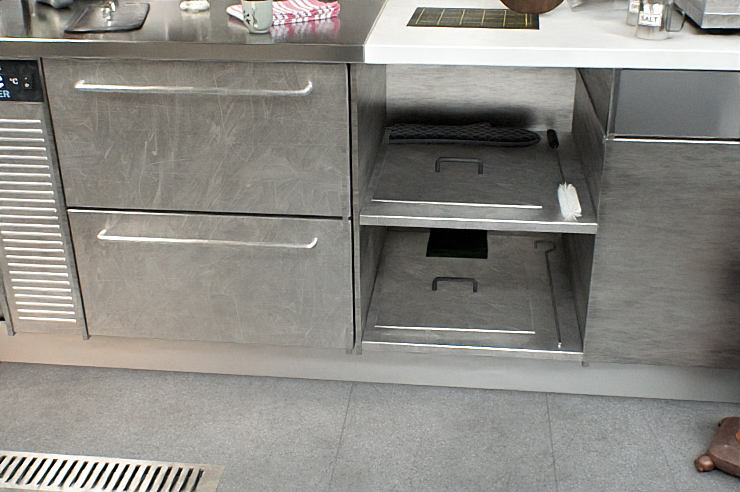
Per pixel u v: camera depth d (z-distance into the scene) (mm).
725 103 1829
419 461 2010
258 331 2196
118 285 2184
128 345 2332
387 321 2237
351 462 2009
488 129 2493
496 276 2452
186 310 2193
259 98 1937
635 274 2017
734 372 2165
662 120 1859
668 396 2215
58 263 2183
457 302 2322
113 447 2065
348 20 2057
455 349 2155
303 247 2034
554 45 1810
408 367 2264
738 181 1897
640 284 2026
